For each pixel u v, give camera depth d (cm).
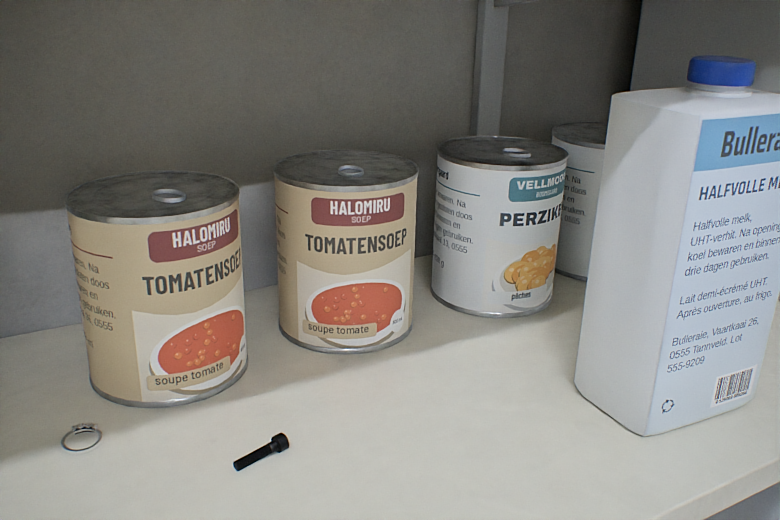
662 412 41.4
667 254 38.0
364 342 50.4
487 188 52.8
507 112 69.0
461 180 53.6
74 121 50.4
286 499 36.6
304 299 49.7
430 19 61.7
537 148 57.3
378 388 46.4
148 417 42.9
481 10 63.2
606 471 39.3
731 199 37.8
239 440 41.1
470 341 52.6
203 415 43.2
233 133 56.4
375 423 42.9
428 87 63.8
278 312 56.2
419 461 39.7
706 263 38.7
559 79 70.9
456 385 47.0
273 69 56.3
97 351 43.6
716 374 42.5
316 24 56.8
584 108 73.8
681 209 36.9
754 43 59.7
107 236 40.0
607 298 42.3
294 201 47.6
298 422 42.8
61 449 39.9
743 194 38.1
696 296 39.2
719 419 44.1
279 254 50.9
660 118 36.9
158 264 40.7
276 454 40.0
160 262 40.7
